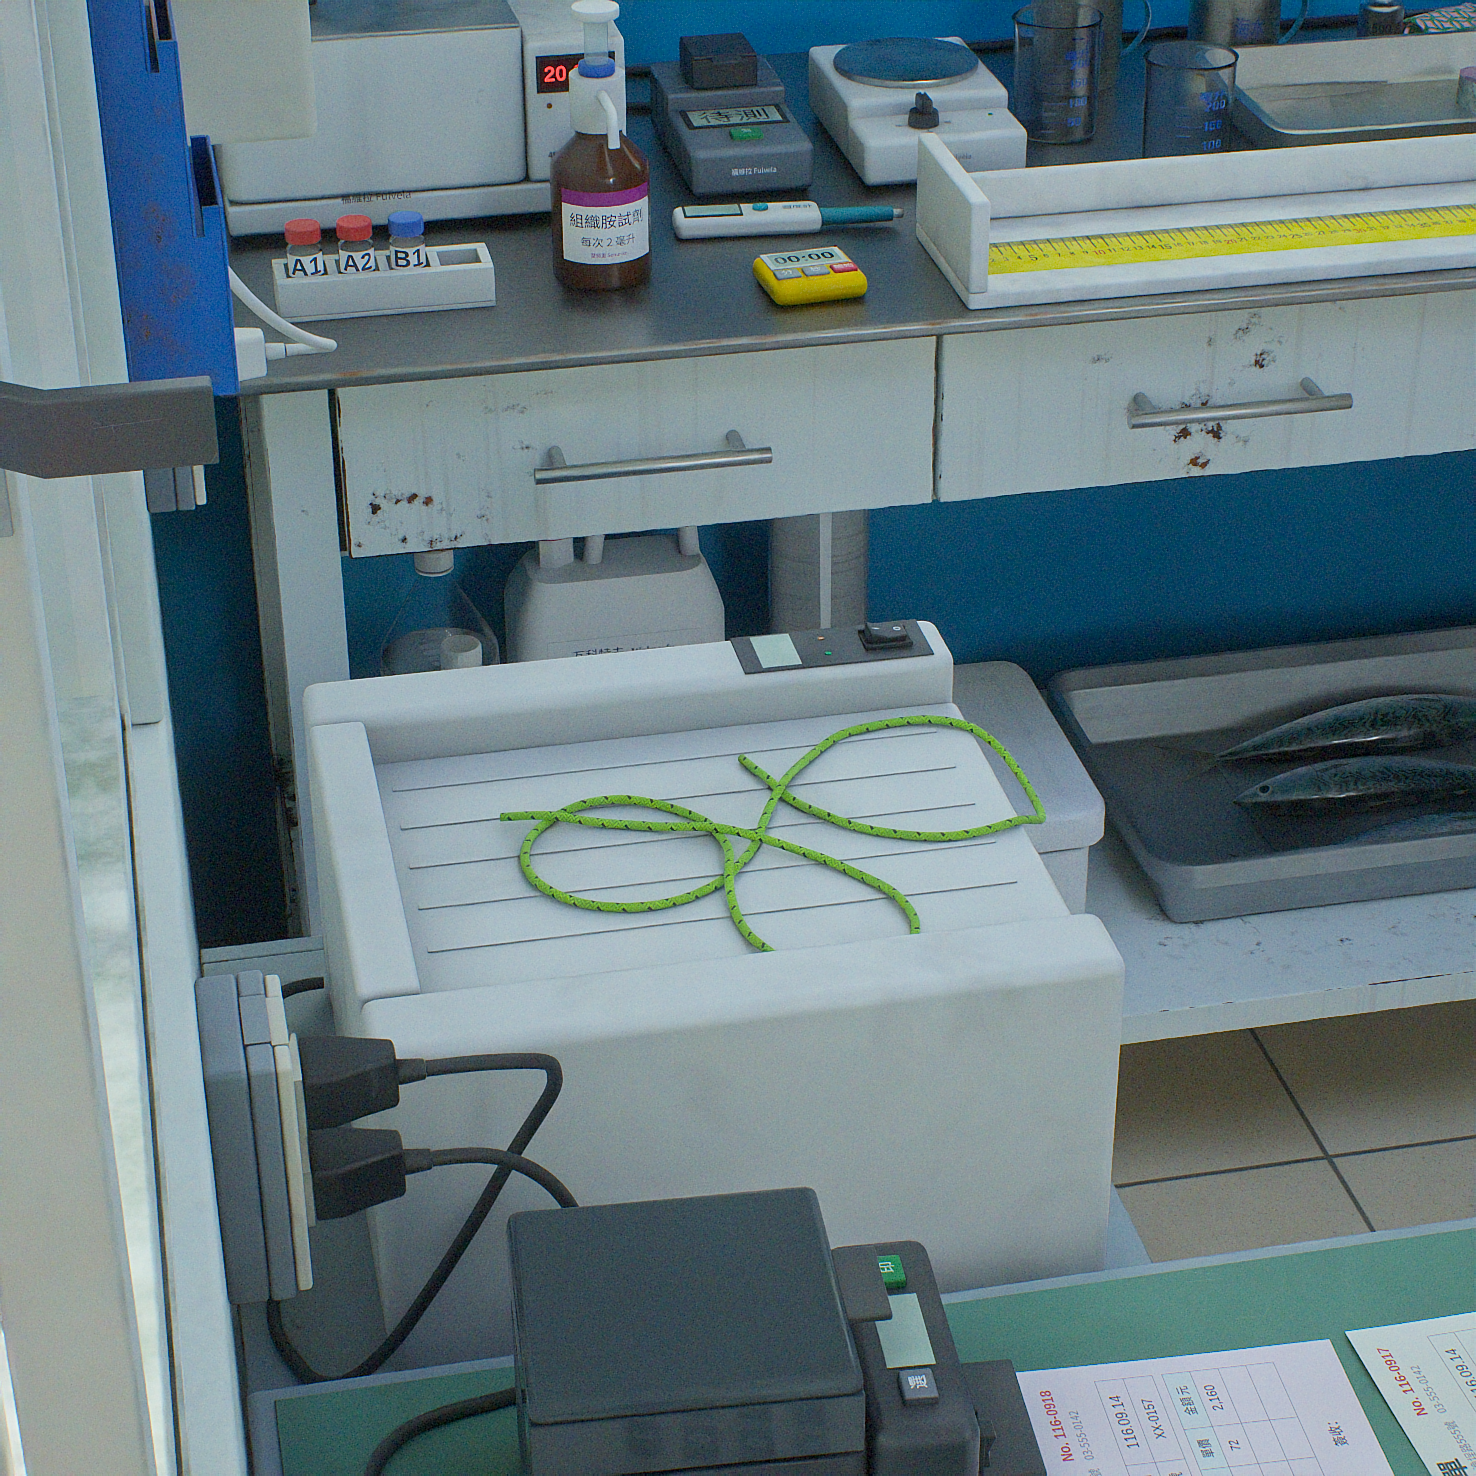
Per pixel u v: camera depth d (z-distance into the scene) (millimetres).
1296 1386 1389
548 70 2292
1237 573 3070
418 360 2121
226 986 1314
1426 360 2307
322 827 1630
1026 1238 1540
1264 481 3024
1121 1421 1370
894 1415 1241
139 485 1332
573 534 2232
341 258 2183
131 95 1327
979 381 2239
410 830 1628
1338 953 2650
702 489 2236
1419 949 2655
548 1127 1446
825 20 2704
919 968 1465
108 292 1284
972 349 2225
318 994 1799
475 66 2280
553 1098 1385
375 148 2295
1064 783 2565
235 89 1530
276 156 2283
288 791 2891
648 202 2220
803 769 1680
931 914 1556
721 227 2311
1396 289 2238
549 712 1696
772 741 1706
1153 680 2952
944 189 2222
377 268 2202
